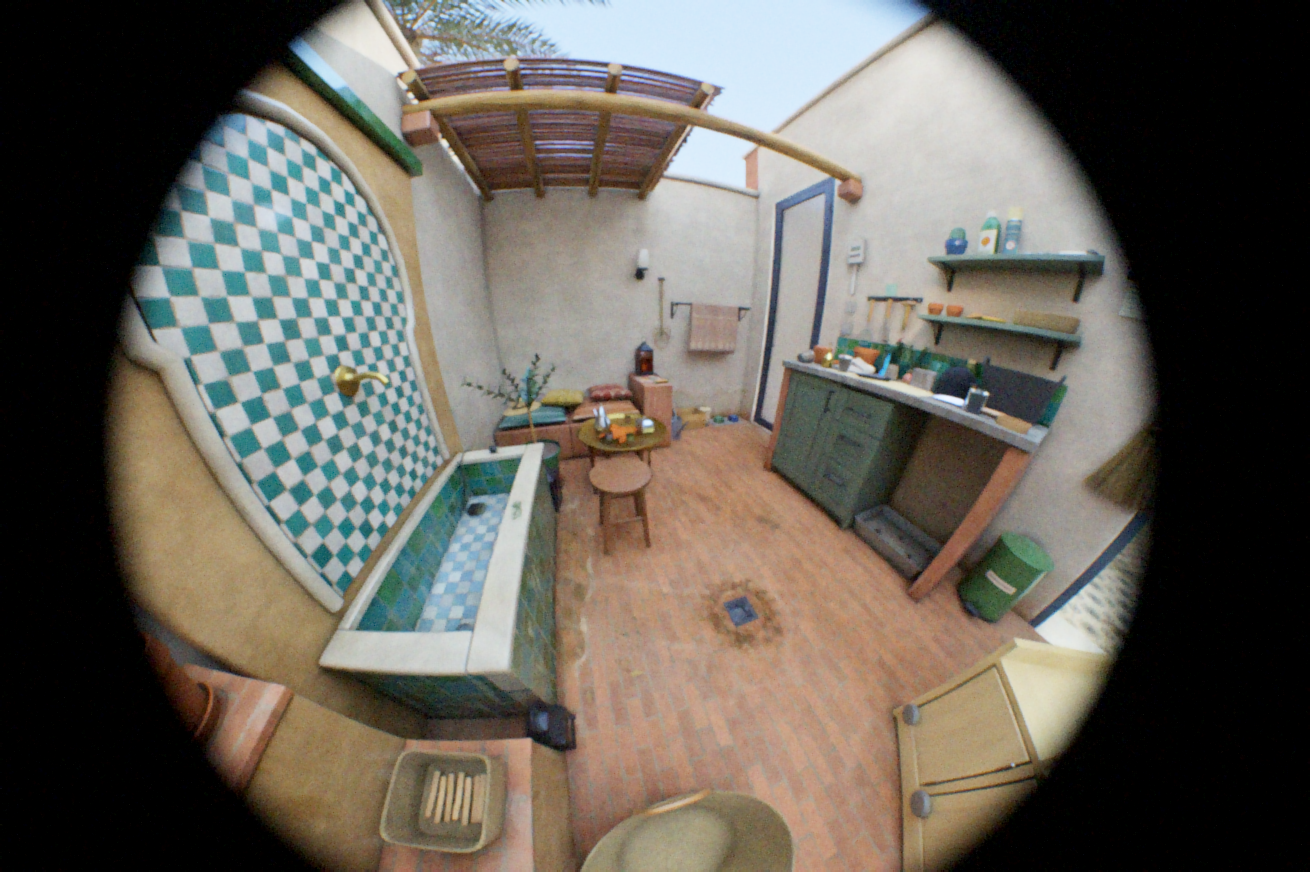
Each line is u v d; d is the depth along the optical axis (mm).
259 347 266
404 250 718
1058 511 458
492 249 1756
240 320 221
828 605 896
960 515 897
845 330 1499
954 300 799
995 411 573
